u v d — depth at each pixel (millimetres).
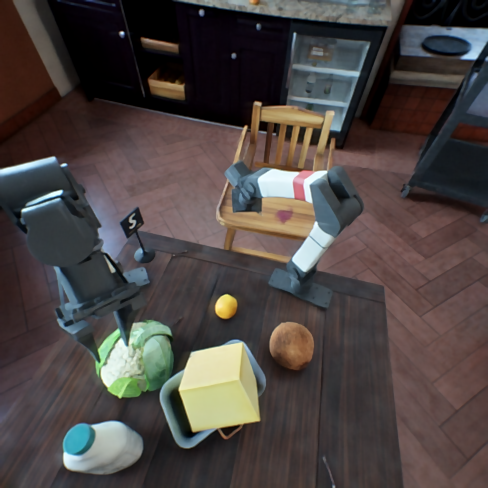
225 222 1112
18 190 364
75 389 781
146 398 770
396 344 1653
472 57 2438
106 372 711
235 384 568
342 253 2017
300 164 1519
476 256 2044
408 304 1804
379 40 2091
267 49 2309
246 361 642
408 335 1687
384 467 711
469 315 1781
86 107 2991
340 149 2754
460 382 1557
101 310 379
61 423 739
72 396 772
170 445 715
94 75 2837
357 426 753
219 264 1026
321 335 883
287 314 919
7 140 2606
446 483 1321
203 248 1064
